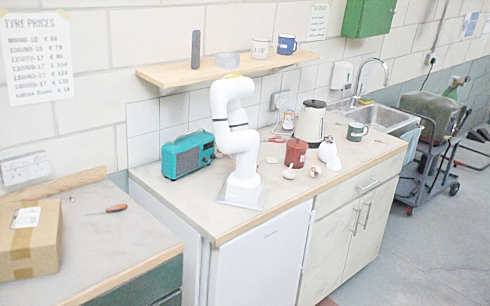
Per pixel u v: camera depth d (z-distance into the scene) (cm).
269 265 185.7
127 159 186.6
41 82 149.9
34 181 162.1
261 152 214.5
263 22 213.3
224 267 162.5
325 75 266.3
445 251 303.7
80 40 154.0
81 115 164.8
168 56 182.0
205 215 163.2
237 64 186.3
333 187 199.0
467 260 297.4
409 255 296.0
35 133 155.5
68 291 125.7
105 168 179.1
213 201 172.1
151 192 178.3
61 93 156.0
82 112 164.6
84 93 162.3
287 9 221.8
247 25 206.6
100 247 143.0
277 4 215.7
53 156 163.4
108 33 160.5
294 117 237.0
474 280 280.4
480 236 323.6
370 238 255.5
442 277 279.8
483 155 451.7
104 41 160.1
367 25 254.5
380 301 256.0
